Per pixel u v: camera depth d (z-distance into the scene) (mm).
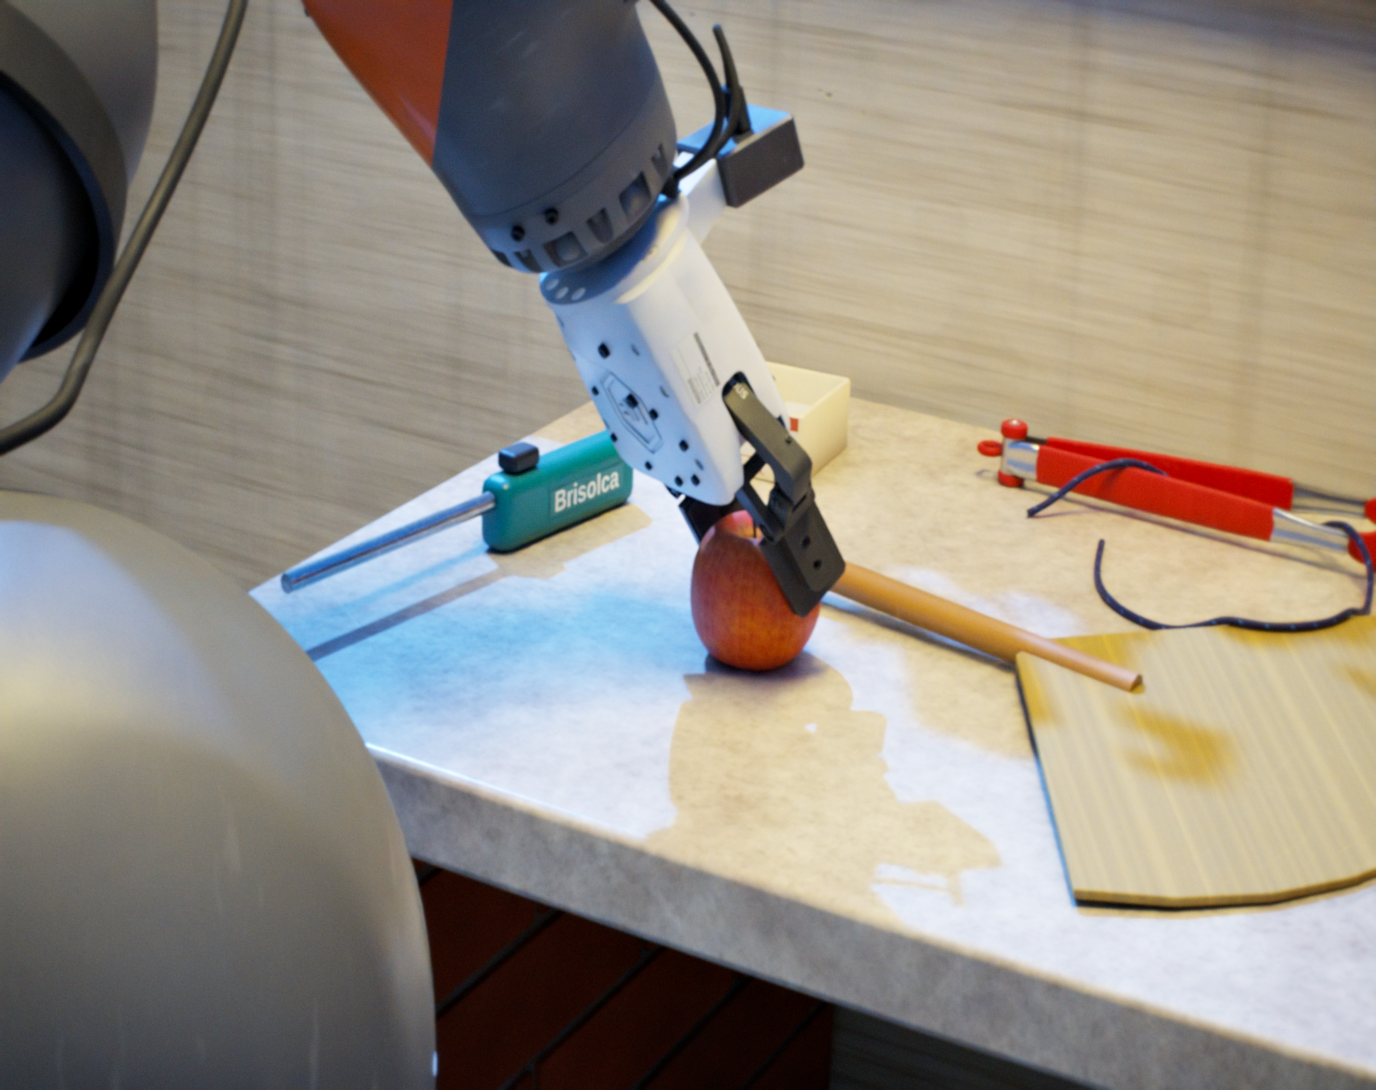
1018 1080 1679
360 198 1779
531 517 1354
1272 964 1005
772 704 1202
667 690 1211
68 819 489
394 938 543
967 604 1318
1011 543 1395
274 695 534
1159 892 1040
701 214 1169
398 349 1792
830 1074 1752
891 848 1082
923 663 1250
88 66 606
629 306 1125
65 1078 484
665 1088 1502
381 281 1786
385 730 1160
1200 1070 974
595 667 1230
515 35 1045
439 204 1747
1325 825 1099
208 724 513
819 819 1102
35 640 503
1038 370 1558
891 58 1558
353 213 1785
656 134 1111
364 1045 531
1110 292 1523
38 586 514
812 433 1462
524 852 1112
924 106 1555
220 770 509
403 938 549
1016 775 1147
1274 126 1448
